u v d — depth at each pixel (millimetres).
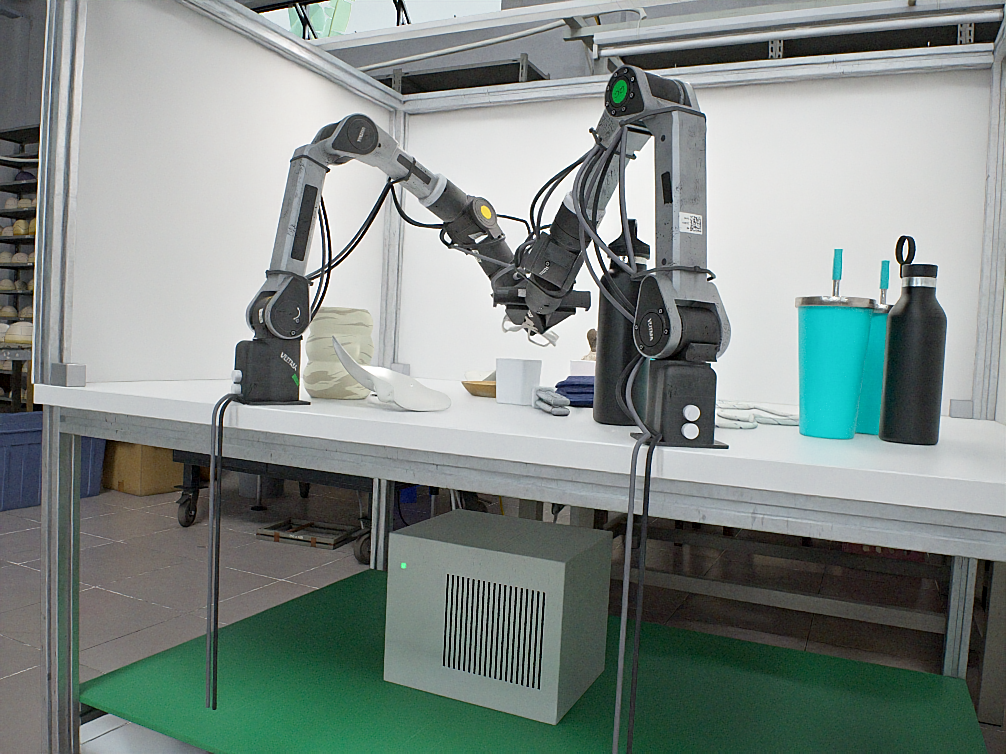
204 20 1507
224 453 1082
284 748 1170
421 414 1063
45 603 1257
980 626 2057
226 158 1588
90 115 1300
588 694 1417
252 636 1606
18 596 2399
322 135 1171
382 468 972
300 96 1778
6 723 1622
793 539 3749
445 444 922
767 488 770
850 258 1669
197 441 1105
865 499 732
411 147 2124
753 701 1414
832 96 1676
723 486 798
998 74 1507
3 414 3796
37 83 8395
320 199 1128
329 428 993
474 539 1402
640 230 1863
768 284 1742
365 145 1139
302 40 1710
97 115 1312
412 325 2133
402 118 2092
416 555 1397
